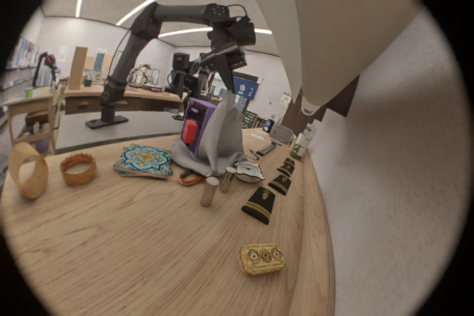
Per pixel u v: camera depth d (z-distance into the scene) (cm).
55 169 11.1
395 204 6.4
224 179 25.7
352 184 16.5
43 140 60.2
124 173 19.5
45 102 38.7
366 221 9.5
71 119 29.6
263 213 23.5
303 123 132.1
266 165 48.0
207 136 28.9
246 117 442.2
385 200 8.0
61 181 10.7
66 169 12.7
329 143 40.2
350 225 12.0
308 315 5.8
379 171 10.9
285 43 9.5
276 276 13.1
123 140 36.1
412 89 5.8
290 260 15.8
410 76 5.8
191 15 26.0
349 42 5.2
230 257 14.5
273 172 44.4
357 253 8.0
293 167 56.6
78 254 5.9
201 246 14.8
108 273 6.7
